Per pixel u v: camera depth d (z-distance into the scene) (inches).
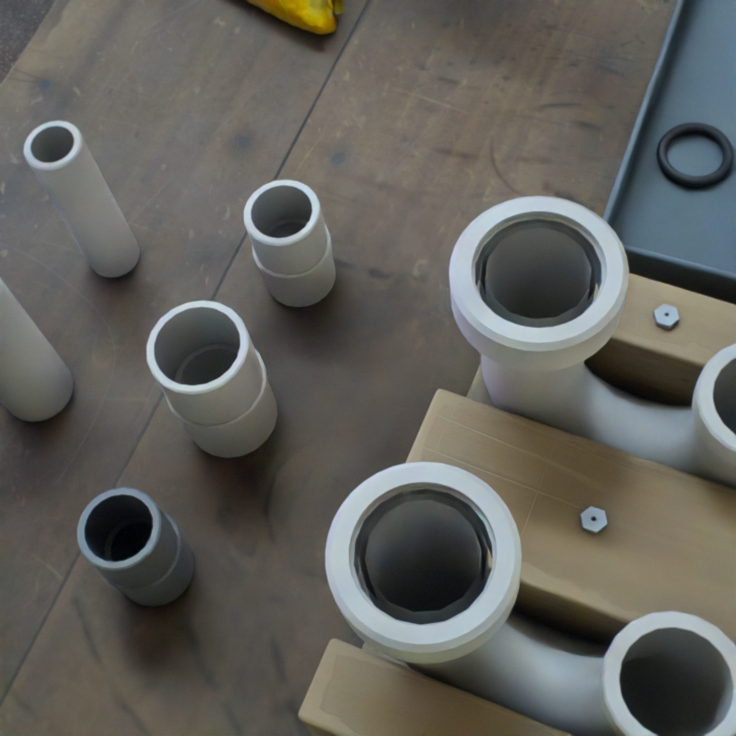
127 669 19.10
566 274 16.02
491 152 22.63
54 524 20.29
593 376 18.16
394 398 20.65
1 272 22.59
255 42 24.36
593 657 16.39
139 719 18.74
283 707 18.59
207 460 20.51
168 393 18.43
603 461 16.68
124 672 19.08
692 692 15.94
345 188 22.61
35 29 73.45
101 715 18.82
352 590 13.39
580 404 17.61
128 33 24.81
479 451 16.93
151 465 20.57
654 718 16.67
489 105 23.10
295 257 20.05
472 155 22.64
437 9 24.25
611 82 23.04
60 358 20.97
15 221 23.06
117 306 22.01
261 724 18.52
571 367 16.18
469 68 23.53
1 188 23.43
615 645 14.34
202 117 23.68
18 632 19.54
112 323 21.86
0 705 19.06
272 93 23.76
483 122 22.94
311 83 23.77
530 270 16.25
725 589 15.75
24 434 21.08
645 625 14.41
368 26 24.24
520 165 22.44
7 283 22.47
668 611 15.70
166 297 21.99
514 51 23.60
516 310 17.24
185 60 24.35
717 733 13.80
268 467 20.34
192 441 20.69
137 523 18.96
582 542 16.21
